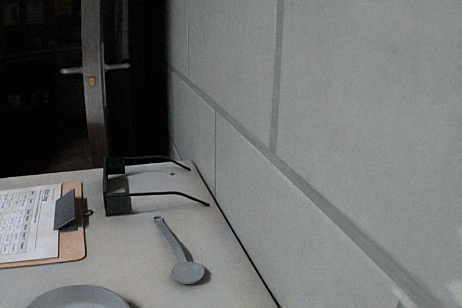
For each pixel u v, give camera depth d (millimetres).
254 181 400
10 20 3517
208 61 537
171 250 437
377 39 185
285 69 300
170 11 849
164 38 975
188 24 661
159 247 442
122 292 360
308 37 257
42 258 392
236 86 426
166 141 1101
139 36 1555
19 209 493
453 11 130
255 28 351
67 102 3541
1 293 330
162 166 675
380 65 187
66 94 3507
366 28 192
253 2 347
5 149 3093
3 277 355
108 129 917
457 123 140
